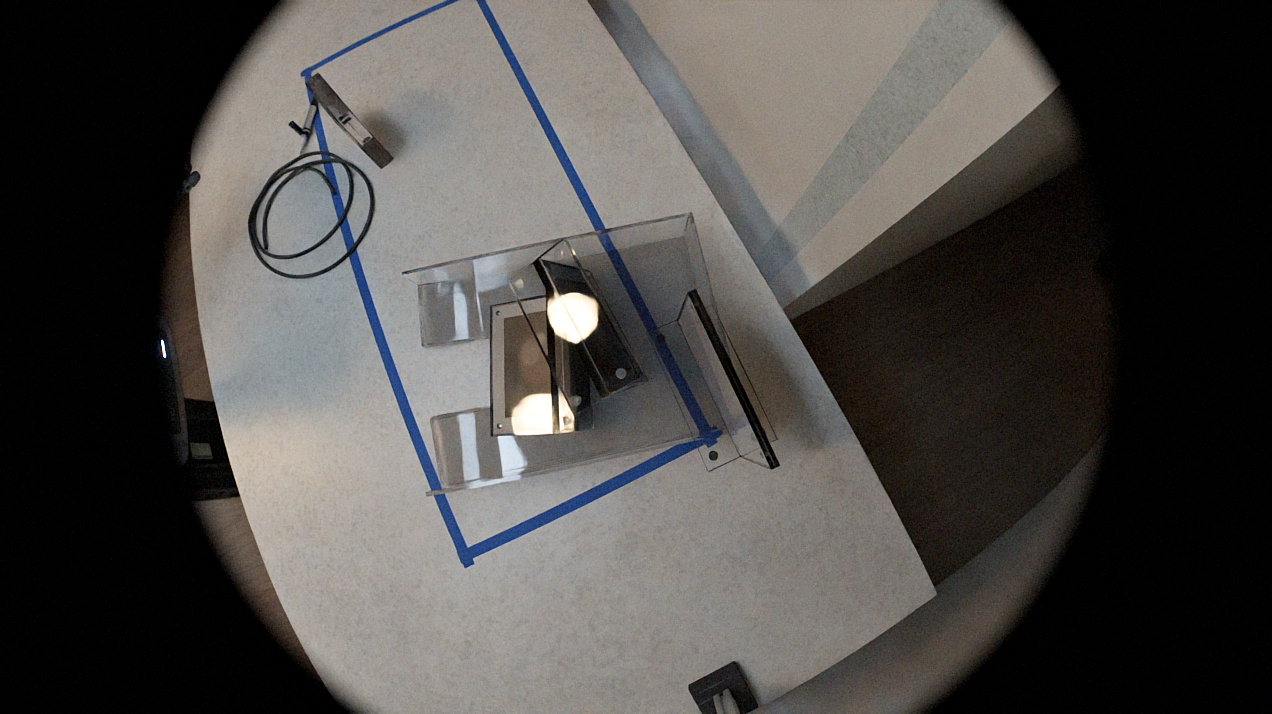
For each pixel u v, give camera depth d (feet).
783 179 1.774
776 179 1.825
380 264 1.765
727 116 1.960
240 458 1.579
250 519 1.524
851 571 1.505
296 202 1.835
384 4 2.109
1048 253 4.562
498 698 1.400
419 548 1.520
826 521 1.547
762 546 1.529
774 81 1.510
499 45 2.021
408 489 1.568
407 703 1.382
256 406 1.629
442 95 1.955
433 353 1.683
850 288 4.315
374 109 1.943
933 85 0.931
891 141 1.145
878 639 3.526
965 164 0.954
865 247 1.512
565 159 1.872
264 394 1.640
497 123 1.915
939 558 3.844
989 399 4.187
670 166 1.865
